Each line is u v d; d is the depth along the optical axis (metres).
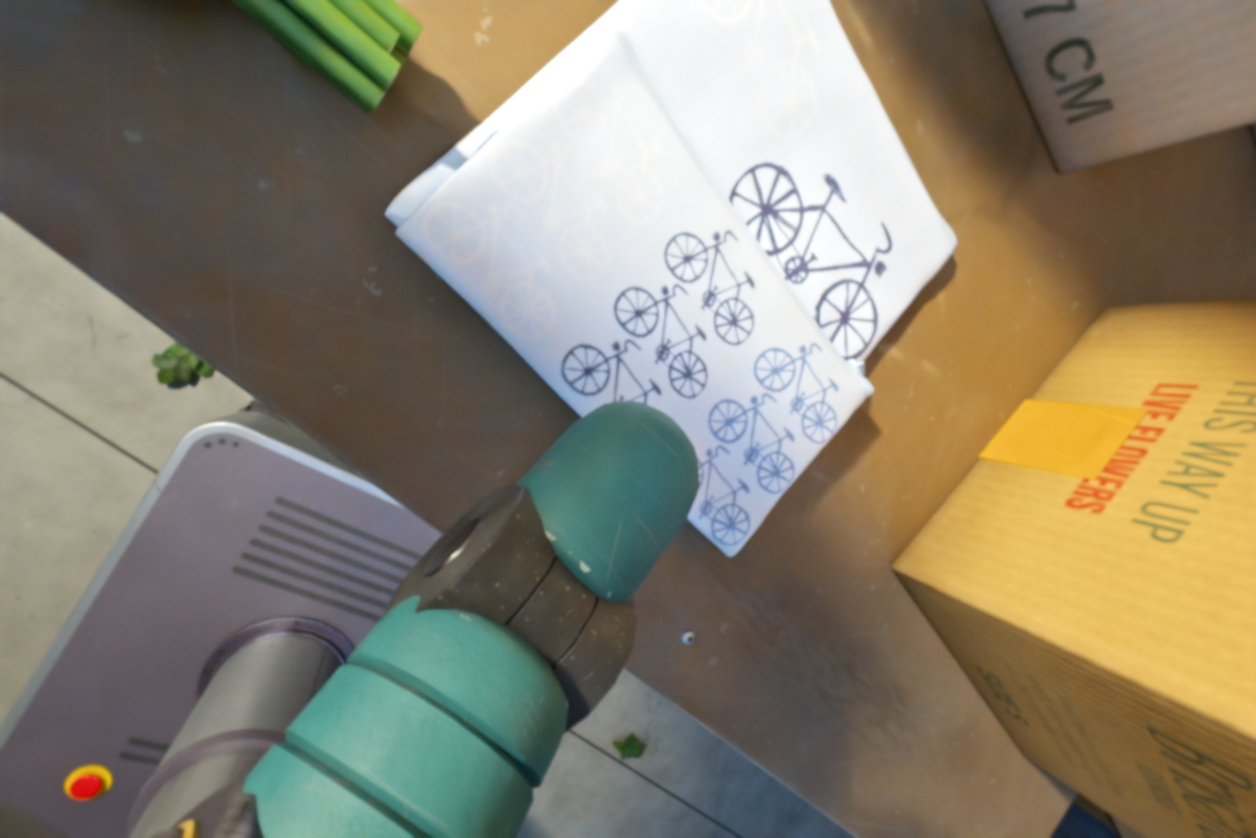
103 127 0.142
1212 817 0.218
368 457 0.179
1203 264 0.350
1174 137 0.238
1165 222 0.327
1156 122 0.238
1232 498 0.205
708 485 0.214
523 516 0.081
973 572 0.250
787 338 0.215
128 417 0.864
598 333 0.186
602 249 0.184
